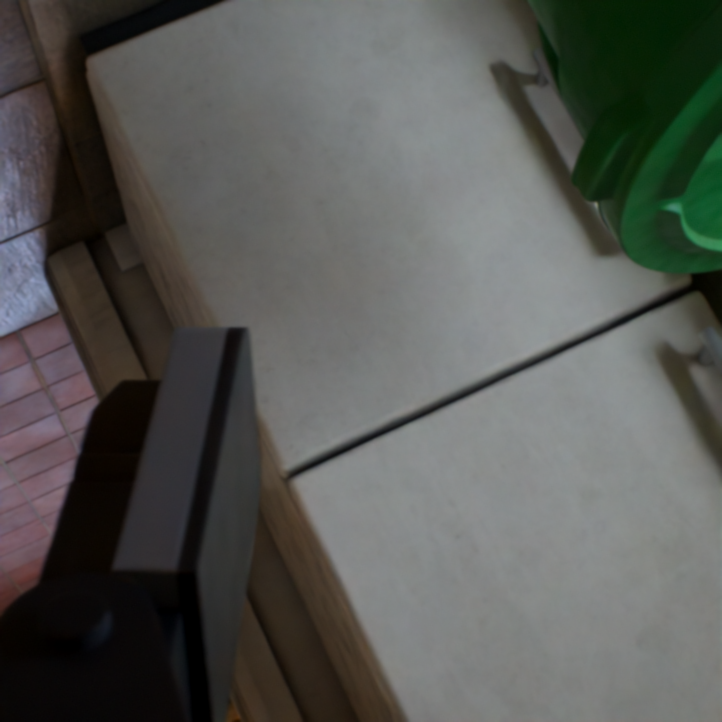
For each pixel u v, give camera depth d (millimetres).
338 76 2168
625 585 1927
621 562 1937
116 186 2664
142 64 2169
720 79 1082
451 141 2136
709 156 1209
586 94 1245
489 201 2105
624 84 1176
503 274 2068
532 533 1948
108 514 134
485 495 1964
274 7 2204
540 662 1893
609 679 1887
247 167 2117
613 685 1884
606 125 1135
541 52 2117
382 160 2124
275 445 1983
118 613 117
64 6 2160
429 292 2058
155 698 110
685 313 2054
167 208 2094
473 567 1932
